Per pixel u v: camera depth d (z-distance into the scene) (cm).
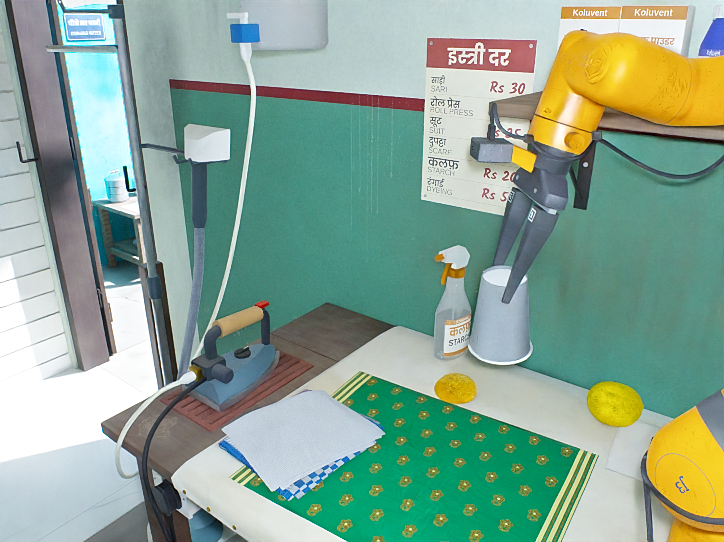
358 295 144.2
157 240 192.2
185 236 181.6
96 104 355.4
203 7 146.4
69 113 236.1
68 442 221.1
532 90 102.6
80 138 352.4
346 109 129.1
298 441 91.8
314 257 149.5
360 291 143.3
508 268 80.2
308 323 138.6
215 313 111.5
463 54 108.2
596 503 81.9
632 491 83.9
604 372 111.0
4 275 237.0
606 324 107.8
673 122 63.8
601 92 59.5
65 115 241.4
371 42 120.0
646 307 102.4
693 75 60.6
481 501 82.4
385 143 125.6
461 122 112.7
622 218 100.3
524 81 102.9
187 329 133.0
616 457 90.3
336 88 129.0
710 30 71.0
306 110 136.2
